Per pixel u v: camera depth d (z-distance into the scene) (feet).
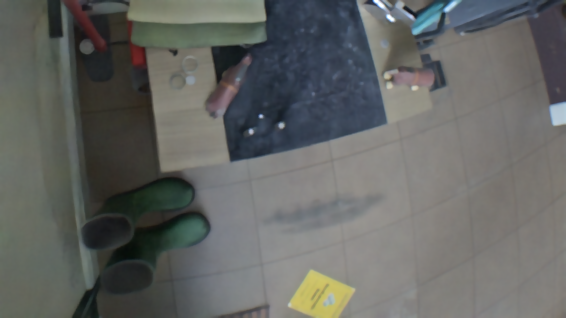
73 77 3.862
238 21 1.514
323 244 3.254
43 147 2.646
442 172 3.407
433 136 3.583
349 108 1.468
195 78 1.572
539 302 2.389
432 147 3.535
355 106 1.470
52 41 3.444
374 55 1.553
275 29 1.614
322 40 1.586
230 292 3.125
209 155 1.452
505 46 3.912
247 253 3.282
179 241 3.192
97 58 4.066
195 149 1.464
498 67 3.814
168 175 3.631
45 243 2.204
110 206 2.813
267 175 3.584
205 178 3.605
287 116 1.473
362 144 3.632
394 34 1.581
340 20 1.617
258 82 1.531
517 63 3.805
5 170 1.894
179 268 3.254
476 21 2.911
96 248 2.384
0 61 2.135
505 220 3.030
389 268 3.054
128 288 2.335
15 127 2.182
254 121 1.472
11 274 1.595
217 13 1.513
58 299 2.120
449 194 3.294
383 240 3.194
